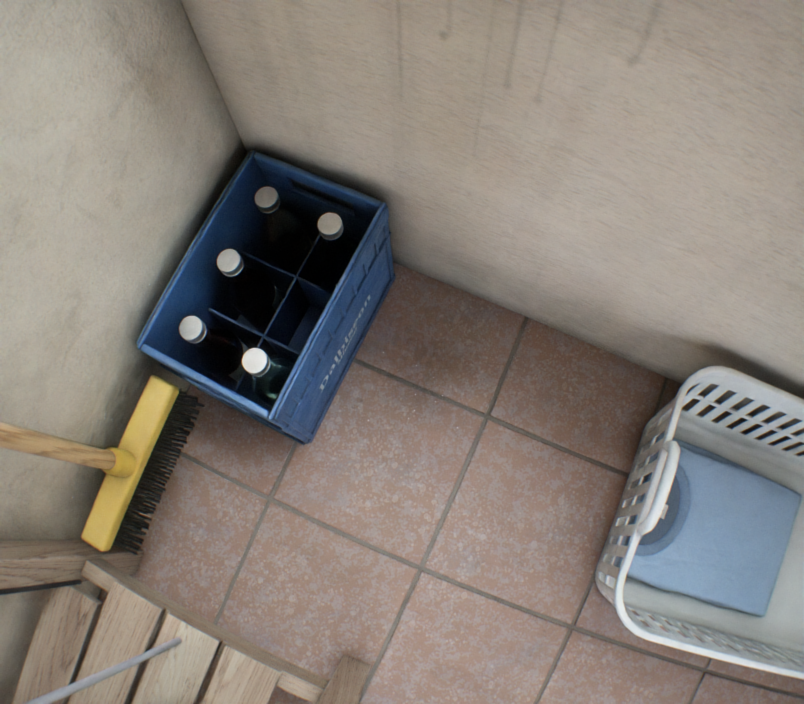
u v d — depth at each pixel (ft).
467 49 1.634
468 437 3.249
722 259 2.027
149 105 2.014
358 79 1.979
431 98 1.926
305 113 2.325
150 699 2.261
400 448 3.239
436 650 2.982
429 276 3.444
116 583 2.387
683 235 2.014
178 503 3.171
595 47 1.419
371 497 3.179
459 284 3.366
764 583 2.924
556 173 2.029
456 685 2.934
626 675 2.925
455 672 2.952
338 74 1.993
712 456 3.134
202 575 3.078
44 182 1.670
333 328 2.727
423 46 1.695
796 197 1.545
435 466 3.215
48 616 2.340
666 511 3.027
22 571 1.974
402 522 3.147
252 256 3.044
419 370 3.337
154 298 2.627
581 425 3.258
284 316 3.086
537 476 3.197
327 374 2.986
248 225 2.998
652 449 2.805
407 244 3.153
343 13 1.678
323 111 2.262
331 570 3.089
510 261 2.830
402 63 1.809
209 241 2.695
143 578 3.068
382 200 2.794
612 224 2.165
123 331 2.477
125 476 2.476
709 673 2.907
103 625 2.339
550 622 3.009
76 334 2.151
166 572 3.079
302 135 2.506
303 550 3.114
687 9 1.170
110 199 2.041
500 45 1.564
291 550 3.114
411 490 3.187
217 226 2.703
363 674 2.732
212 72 2.272
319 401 3.068
